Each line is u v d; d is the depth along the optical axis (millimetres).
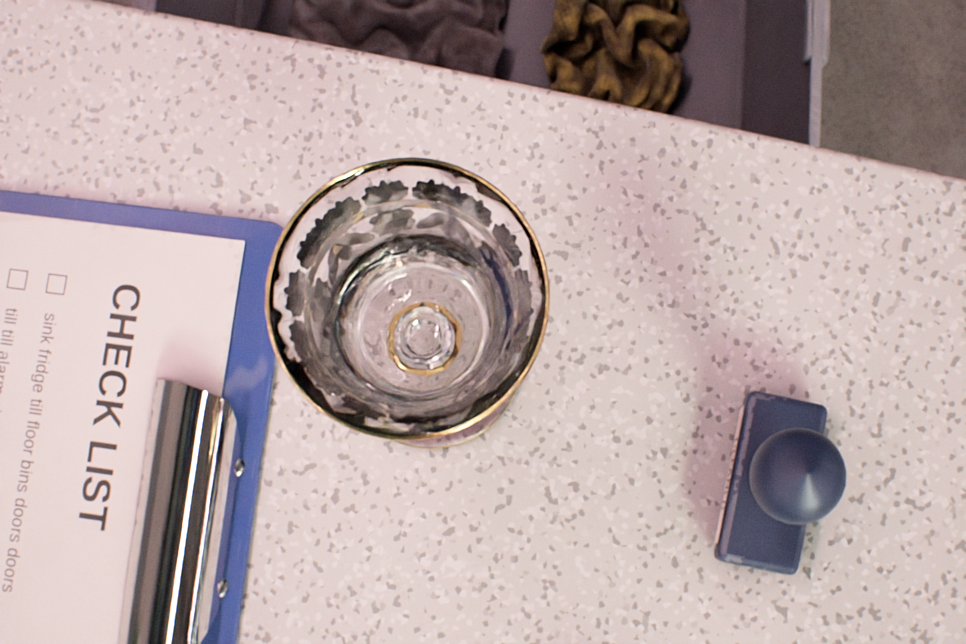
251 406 545
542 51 1440
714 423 547
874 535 540
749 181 560
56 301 550
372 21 1445
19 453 541
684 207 559
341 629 536
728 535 524
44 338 548
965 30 1486
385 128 564
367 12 1441
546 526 541
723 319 553
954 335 551
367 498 543
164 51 569
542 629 536
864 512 542
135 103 566
